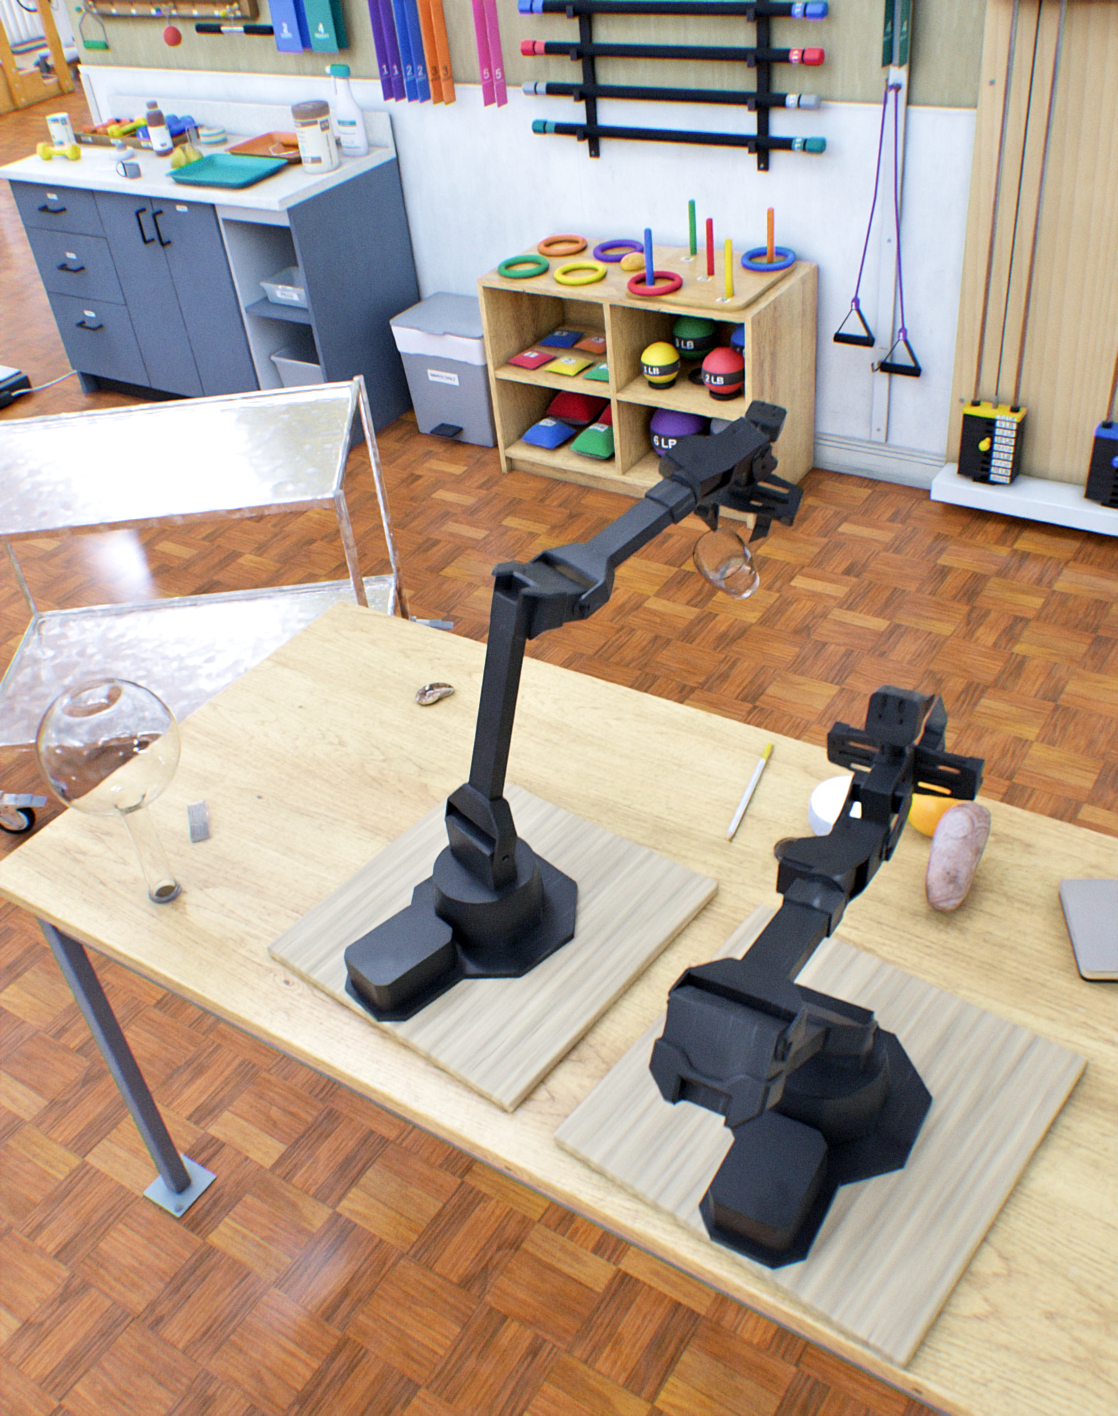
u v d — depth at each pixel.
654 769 1.828
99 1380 2.019
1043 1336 1.171
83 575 3.976
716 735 1.872
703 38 3.500
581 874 1.661
